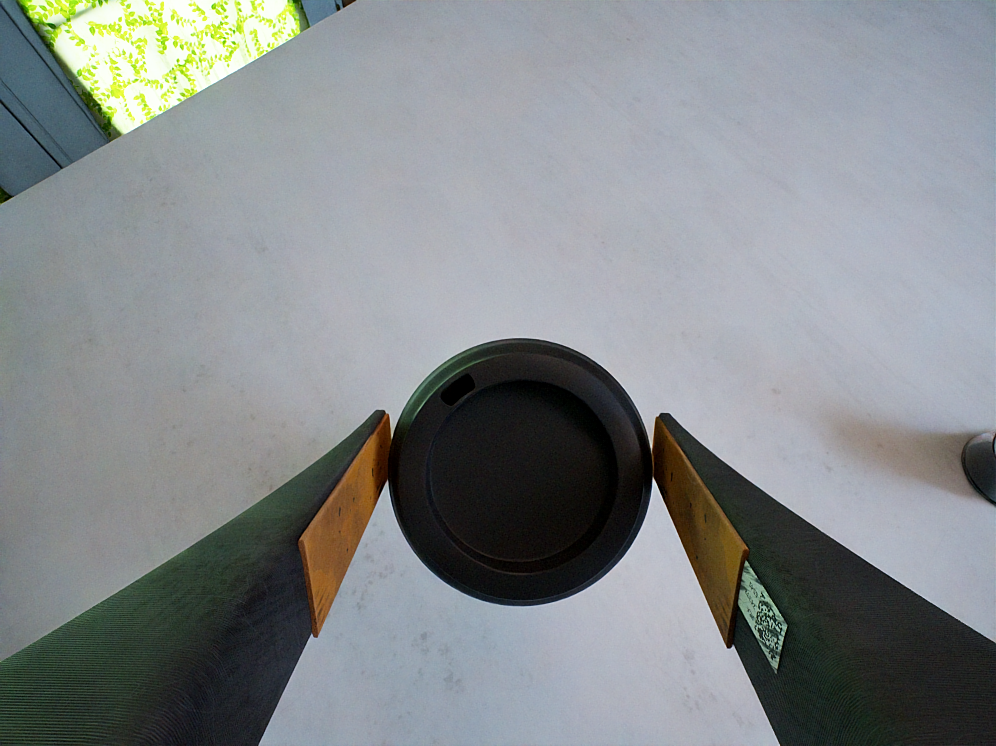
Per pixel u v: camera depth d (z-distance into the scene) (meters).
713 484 0.117
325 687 0.283
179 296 0.399
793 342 0.392
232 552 0.094
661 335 0.392
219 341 0.382
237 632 0.079
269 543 0.096
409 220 0.440
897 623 0.077
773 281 0.418
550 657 0.292
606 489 0.152
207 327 0.387
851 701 0.068
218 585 0.085
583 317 0.398
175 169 0.462
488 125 0.499
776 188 0.467
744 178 0.472
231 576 0.087
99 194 0.446
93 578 0.306
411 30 0.568
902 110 0.521
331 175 0.463
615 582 0.310
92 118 1.266
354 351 0.380
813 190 0.467
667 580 0.312
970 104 0.527
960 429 0.361
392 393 0.365
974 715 0.063
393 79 0.528
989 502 0.338
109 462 0.338
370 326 0.390
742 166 0.479
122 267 0.411
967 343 0.394
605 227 0.441
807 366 0.382
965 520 0.332
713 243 0.436
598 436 0.152
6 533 0.317
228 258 0.417
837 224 0.448
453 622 0.299
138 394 0.361
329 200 0.449
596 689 0.285
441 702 0.281
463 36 0.565
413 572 0.311
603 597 0.306
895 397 0.372
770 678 0.087
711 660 0.293
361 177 0.463
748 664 0.096
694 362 0.382
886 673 0.069
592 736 0.275
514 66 0.542
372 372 0.372
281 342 0.382
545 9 0.592
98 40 1.183
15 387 0.361
